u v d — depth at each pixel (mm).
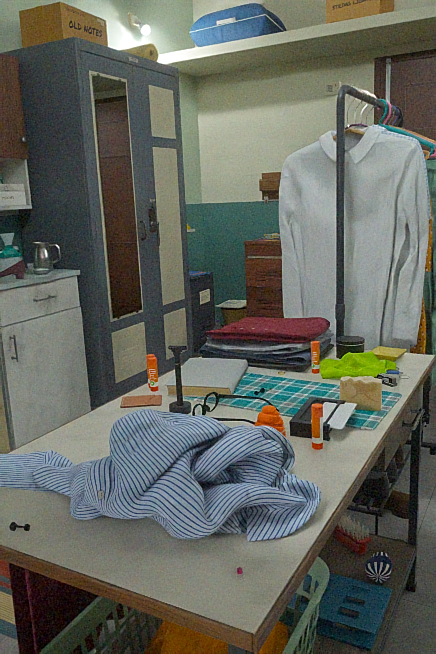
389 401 1294
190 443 838
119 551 791
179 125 3629
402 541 1784
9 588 1872
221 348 1641
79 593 1348
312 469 1001
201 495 793
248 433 888
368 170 1817
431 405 3295
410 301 1837
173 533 790
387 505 2219
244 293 4957
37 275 2877
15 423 2749
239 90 4594
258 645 630
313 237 1955
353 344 1622
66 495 949
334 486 940
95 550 796
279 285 4403
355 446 1084
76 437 1181
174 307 3720
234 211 4838
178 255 3716
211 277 4528
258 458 900
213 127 4768
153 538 818
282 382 1455
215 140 4784
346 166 1854
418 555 1957
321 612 1442
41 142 3030
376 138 1784
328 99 4282
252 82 4530
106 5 3752
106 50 2994
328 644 1376
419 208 1764
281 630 1183
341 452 1062
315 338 1637
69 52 2826
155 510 791
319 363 1528
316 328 1660
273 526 818
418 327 1842
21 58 2975
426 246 1788
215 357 1679
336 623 1441
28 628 1296
